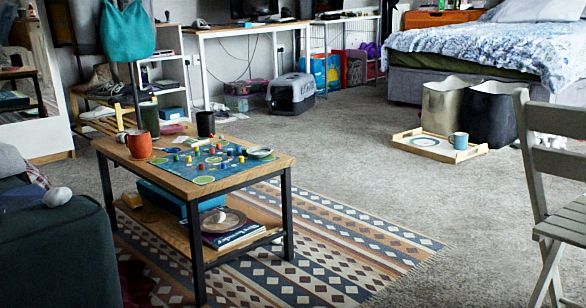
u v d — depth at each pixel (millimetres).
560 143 3066
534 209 1271
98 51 2934
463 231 2104
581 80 3590
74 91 3474
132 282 1791
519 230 2104
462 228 2130
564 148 3060
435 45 3780
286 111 4222
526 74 3369
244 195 2529
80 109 3748
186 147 1946
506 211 2275
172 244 1767
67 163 3130
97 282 1082
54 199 1042
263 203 2426
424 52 3922
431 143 3147
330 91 4955
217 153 1852
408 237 2057
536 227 1196
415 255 1923
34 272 991
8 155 1646
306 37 4366
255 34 4668
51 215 1022
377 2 5729
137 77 3574
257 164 1720
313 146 3284
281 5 4803
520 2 4610
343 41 5289
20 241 969
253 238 1792
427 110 3320
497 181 2611
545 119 1068
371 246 1995
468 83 3500
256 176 1678
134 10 2851
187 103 3862
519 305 1633
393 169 2824
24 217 1012
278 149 3249
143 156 1817
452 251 1953
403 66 4105
